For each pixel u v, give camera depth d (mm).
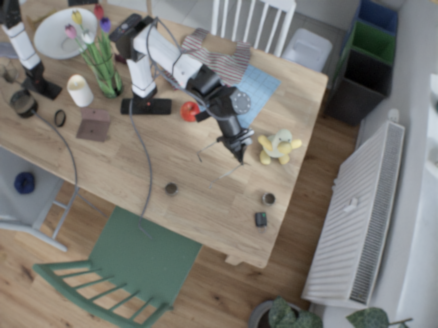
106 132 1140
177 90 1226
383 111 1730
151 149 1127
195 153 1129
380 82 1855
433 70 1220
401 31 1836
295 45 1764
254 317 1593
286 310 1078
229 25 2355
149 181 1082
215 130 1167
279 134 993
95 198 1800
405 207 1093
